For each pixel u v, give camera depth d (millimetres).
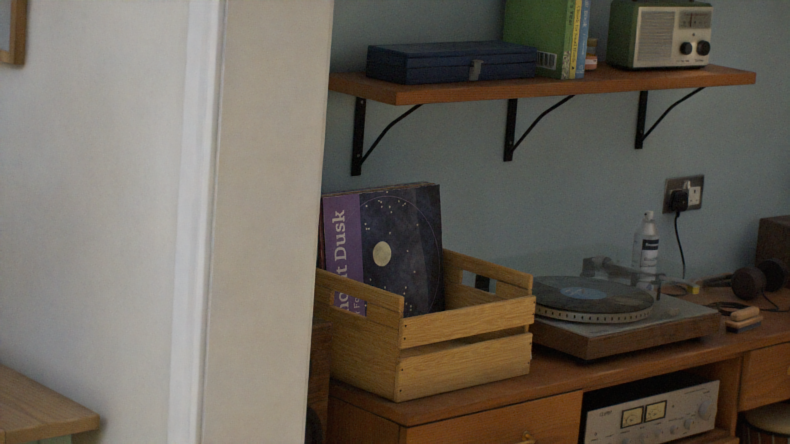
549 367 3726
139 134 2983
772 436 4359
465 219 4041
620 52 4089
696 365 3963
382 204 3670
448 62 3667
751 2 4579
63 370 3214
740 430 4669
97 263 3105
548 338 3800
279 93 2886
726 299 4392
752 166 4715
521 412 3571
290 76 2894
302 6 2882
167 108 2920
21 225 3279
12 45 3213
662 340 3882
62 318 3202
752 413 4423
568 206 4262
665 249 4538
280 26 2860
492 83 3718
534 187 4171
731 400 4092
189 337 2899
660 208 4493
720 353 3976
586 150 4266
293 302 2991
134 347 3043
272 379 2993
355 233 3622
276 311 2970
